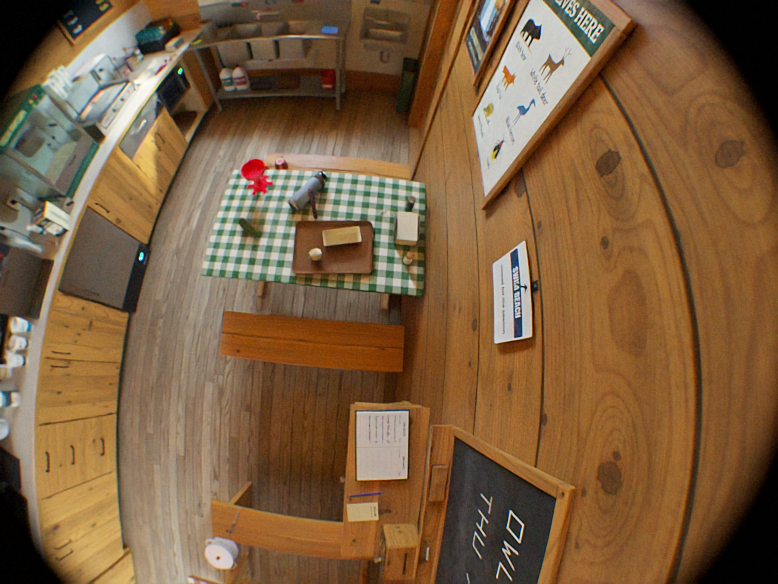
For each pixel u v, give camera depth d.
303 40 1.726
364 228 1.425
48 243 1.012
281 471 1.721
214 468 1.651
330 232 1.376
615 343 0.279
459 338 0.869
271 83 2.246
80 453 1.091
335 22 1.766
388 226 1.447
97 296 1.364
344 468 1.783
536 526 0.320
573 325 0.368
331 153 2.400
